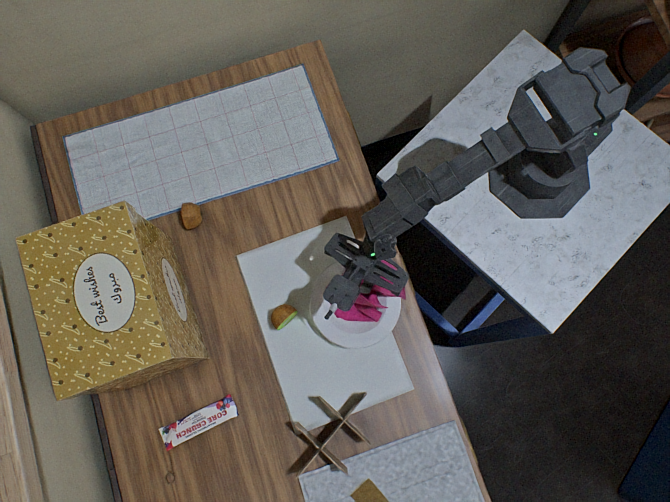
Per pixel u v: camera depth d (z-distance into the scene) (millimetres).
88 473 958
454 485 971
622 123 1094
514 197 1053
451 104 1107
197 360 982
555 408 1865
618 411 1862
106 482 1009
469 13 1361
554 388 1880
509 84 1115
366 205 1089
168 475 980
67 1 919
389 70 1503
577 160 901
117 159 1114
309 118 1130
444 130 1095
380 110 1732
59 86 1118
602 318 1930
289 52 1165
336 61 1369
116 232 831
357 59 1393
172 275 975
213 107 1137
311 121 1129
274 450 990
